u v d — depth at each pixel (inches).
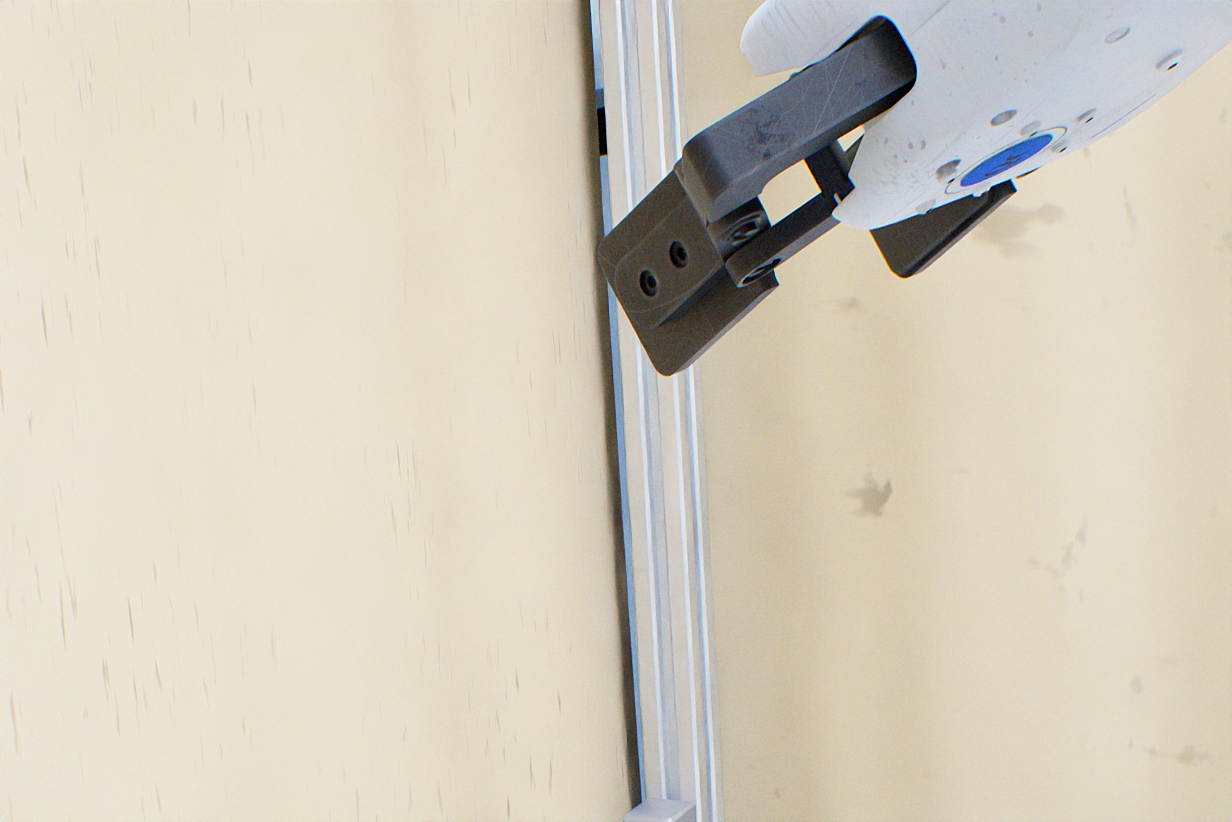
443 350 55.15
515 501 57.45
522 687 58.24
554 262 58.27
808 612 61.50
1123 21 23.14
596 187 60.41
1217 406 56.88
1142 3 22.98
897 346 59.02
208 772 49.03
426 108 54.08
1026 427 58.29
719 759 62.66
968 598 59.59
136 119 46.32
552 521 58.52
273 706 51.36
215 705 49.41
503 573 57.43
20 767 44.29
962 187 25.47
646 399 60.31
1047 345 57.72
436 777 55.22
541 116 57.47
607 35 58.44
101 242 45.40
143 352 46.68
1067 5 23.03
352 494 52.31
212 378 49.14
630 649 62.98
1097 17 23.01
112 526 45.93
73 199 44.60
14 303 43.31
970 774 60.50
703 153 24.21
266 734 51.27
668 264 26.61
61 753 44.99
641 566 61.11
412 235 53.50
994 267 57.72
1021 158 25.32
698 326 26.98
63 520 44.66
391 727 53.89
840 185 25.45
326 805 52.75
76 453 44.90
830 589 61.10
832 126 24.16
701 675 61.98
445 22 54.41
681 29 58.94
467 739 56.81
